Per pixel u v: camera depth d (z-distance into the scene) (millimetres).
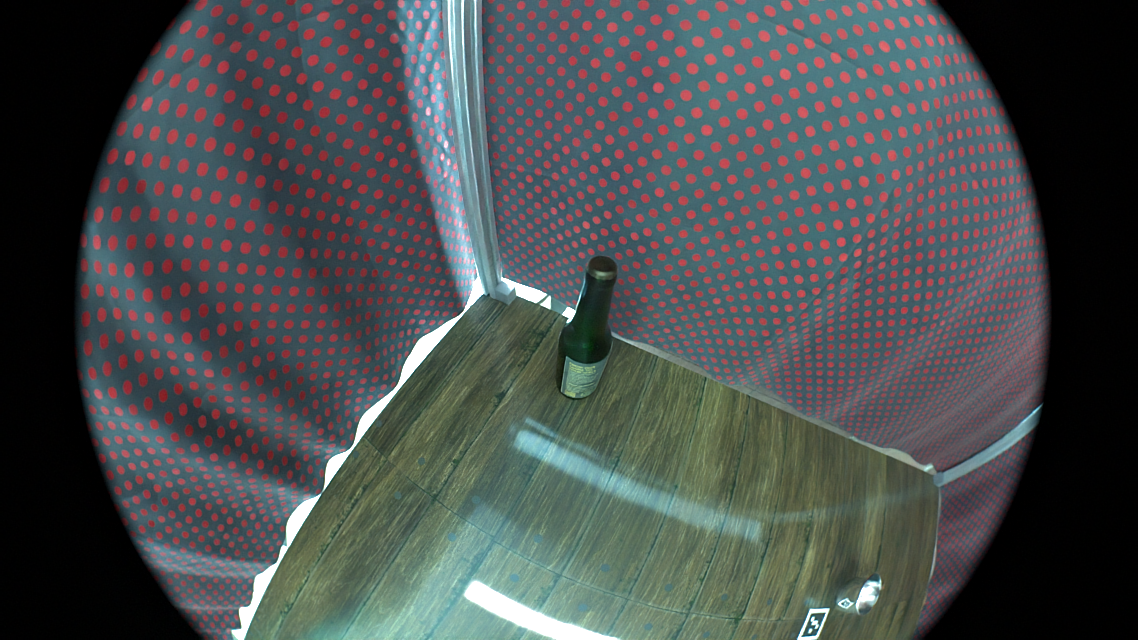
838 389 294
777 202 211
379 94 175
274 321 176
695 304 351
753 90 152
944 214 89
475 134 270
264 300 159
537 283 494
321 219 197
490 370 403
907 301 165
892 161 103
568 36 187
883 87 72
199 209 77
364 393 320
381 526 243
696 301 347
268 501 173
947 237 95
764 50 121
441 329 1344
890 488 237
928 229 113
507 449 332
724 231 263
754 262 268
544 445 340
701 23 127
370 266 281
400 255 307
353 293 266
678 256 308
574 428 357
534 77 236
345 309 254
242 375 142
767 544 239
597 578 233
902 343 188
